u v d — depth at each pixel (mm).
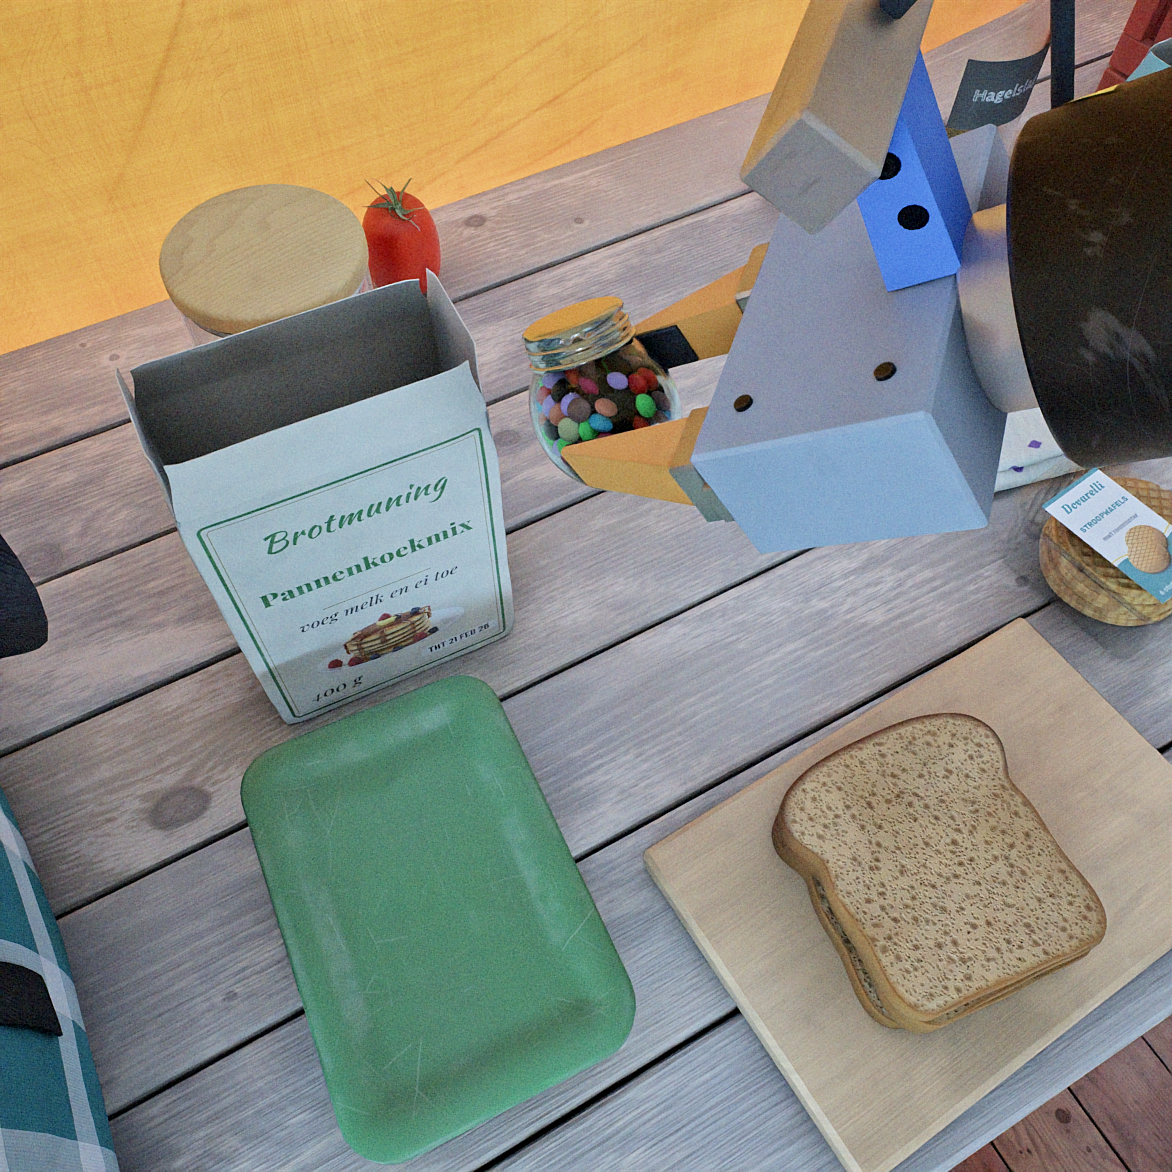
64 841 541
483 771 489
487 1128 471
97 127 692
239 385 464
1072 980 490
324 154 784
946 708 564
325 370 480
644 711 582
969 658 580
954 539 645
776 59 940
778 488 316
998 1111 476
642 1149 466
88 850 538
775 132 244
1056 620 614
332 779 486
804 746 571
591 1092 480
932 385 278
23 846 490
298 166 780
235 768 562
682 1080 481
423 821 476
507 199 815
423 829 474
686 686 590
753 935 499
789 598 622
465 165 856
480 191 883
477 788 484
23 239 724
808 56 257
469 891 459
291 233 532
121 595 620
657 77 889
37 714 578
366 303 453
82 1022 458
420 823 475
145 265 782
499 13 771
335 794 482
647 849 523
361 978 439
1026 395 302
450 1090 413
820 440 293
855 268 330
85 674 591
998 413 315
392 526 476
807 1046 474
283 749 490
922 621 614
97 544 640
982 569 633
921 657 601
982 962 446
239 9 680
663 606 618
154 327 738
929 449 282
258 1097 478
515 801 477
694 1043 490
